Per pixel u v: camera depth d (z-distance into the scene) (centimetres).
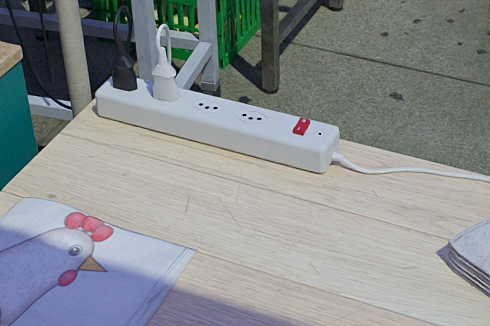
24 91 123.1
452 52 273.0
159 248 104.2
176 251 103.8
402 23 286.4
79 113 125.5
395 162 114.7
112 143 120.1
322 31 284.8
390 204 109.0
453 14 289.2
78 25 122.7
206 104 119.0
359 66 269.4
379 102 255.7
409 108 253.0
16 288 99.2
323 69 269.1
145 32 203.2
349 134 245.5
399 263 101.7
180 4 265.4
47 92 139.4
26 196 112.9
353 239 104.8
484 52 272.2
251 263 102.7
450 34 280.5
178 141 119.8
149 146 119.3
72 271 101.8
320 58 273.5
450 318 95.4
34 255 102.6
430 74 264.9
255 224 107.4
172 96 119.3
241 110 117.5
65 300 98.6
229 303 98.4
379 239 104.6
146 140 120.3
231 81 266.5
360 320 95.8
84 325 95.7
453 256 99.8
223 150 118.0
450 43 276.7
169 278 100.5
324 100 257.5
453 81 261.8
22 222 106.5
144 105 119.8
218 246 105.0
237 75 268.6
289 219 107.8
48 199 112.3
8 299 98.0
